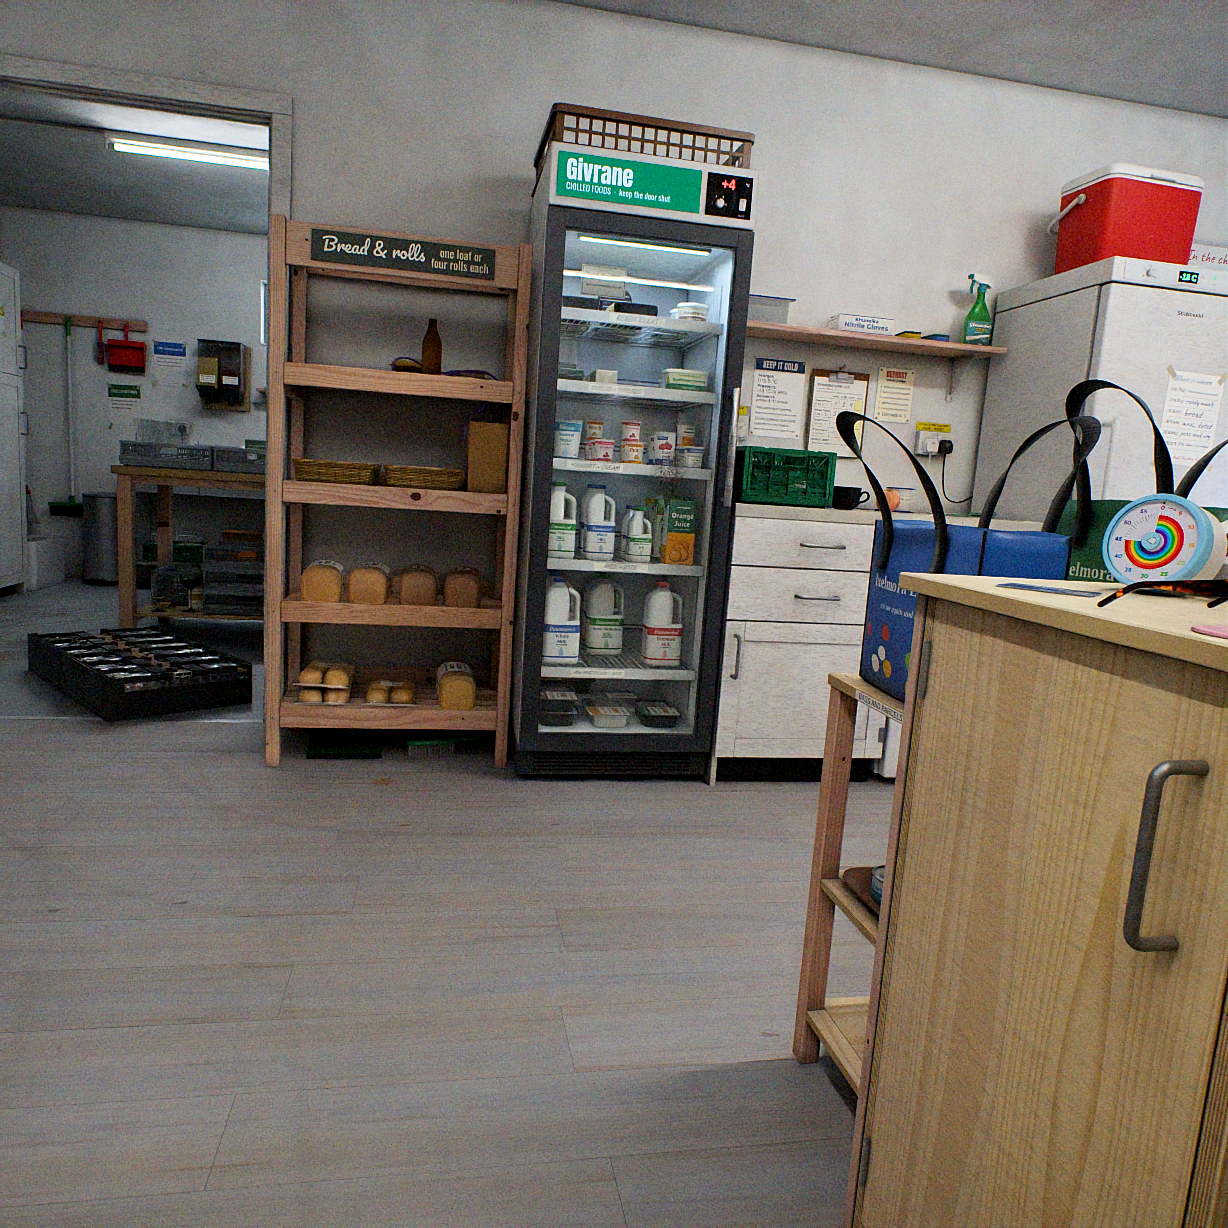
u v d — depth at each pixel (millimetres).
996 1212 803
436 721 2830
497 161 3029
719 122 3145
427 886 2032
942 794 913
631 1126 1317
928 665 947
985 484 3432
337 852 2178
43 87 2773
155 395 6383
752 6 2928
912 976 956
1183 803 621
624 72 3060
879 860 2354
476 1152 1246
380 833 2308
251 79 2853
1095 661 708
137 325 6276
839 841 1432
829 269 3302
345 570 3147
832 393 3364
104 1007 1512
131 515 4249
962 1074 861
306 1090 1346
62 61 2749
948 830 900
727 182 2543
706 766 2891
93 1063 1373
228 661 3523
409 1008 1568
